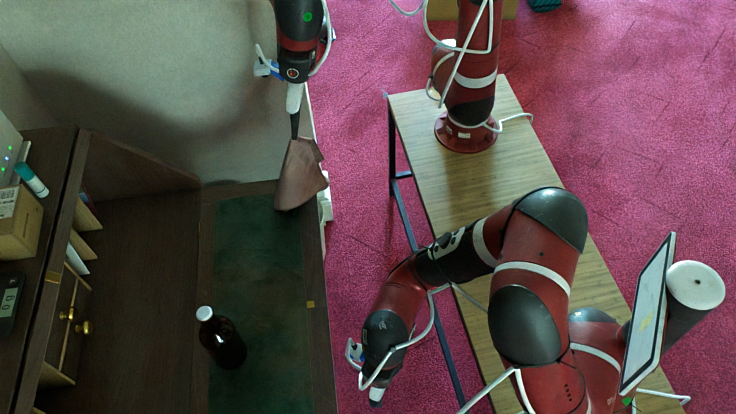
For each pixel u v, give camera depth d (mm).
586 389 877
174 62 1638
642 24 2992
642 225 2276
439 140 1825
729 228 2245
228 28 1566
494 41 1264
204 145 1936
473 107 1416
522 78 2807
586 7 3101
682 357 1959
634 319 1008
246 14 1537
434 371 1980
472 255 912
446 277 992
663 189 2372
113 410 1223
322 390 1223
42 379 1210
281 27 1055
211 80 1708
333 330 2090
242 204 1526
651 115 2616
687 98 2665
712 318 2034
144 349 1301
